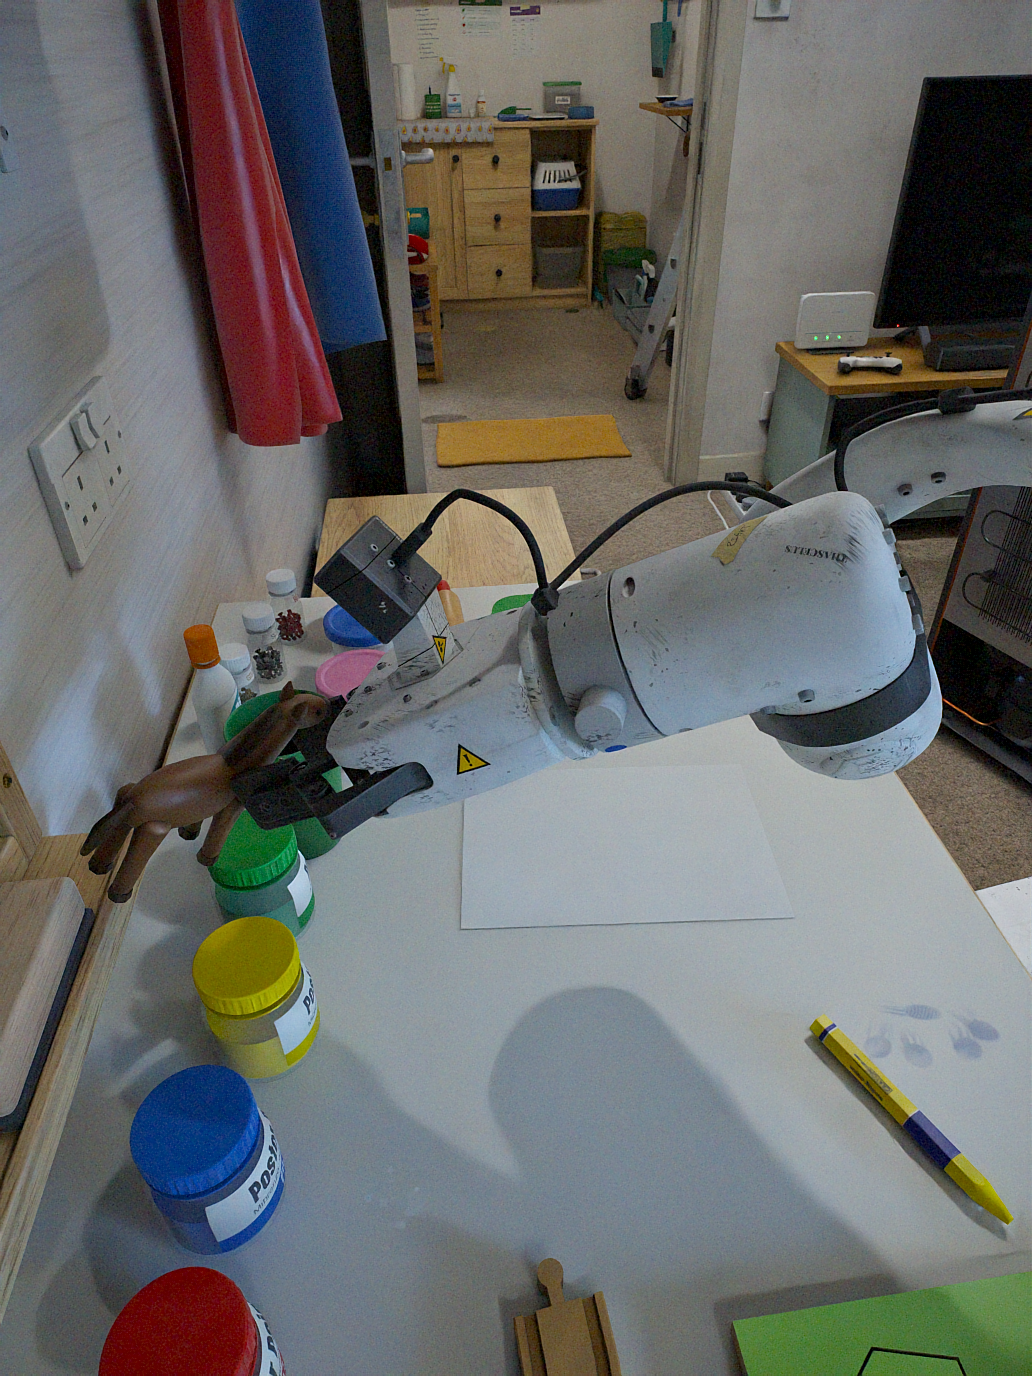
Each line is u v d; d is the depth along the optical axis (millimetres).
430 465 3045
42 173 605
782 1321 378
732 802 649
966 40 2232
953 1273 401
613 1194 431
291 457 1544
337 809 377
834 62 2232
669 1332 385
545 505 1681
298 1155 449
